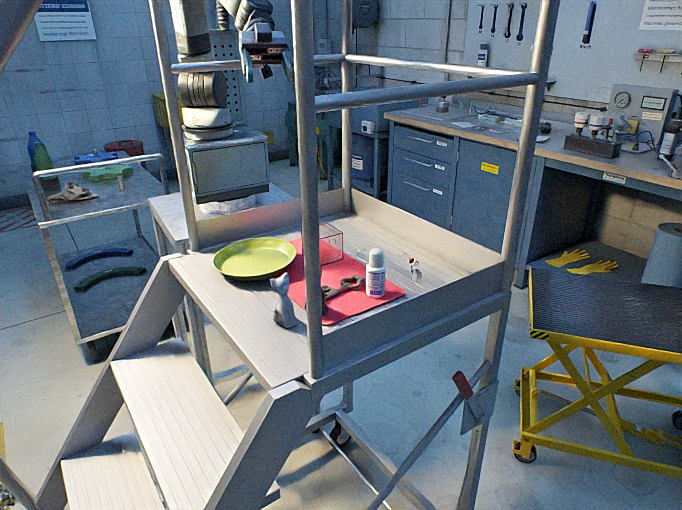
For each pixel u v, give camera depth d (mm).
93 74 4394
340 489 1776
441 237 1234
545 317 1645
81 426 1291
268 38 999
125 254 3086
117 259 3032
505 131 3038
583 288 1815
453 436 1994
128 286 2728
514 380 2198
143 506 1166
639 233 3076
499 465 1864
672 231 2528
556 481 1799
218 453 1000
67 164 2807
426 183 3526
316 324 788
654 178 2220
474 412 1182
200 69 1134
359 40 4837
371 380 2304
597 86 3031
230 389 2256
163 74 1095
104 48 4369
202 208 1572
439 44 4010
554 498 1736
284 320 966
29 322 2766
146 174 2617
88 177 2573
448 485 1787
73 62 4274
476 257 1152
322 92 4885
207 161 1452
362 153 4395
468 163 3149
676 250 2491
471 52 3743
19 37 442
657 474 1822
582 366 2382
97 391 1280
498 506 1709
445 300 988
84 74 4354
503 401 2172
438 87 755
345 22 1303
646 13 2708
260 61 1031
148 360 1269
